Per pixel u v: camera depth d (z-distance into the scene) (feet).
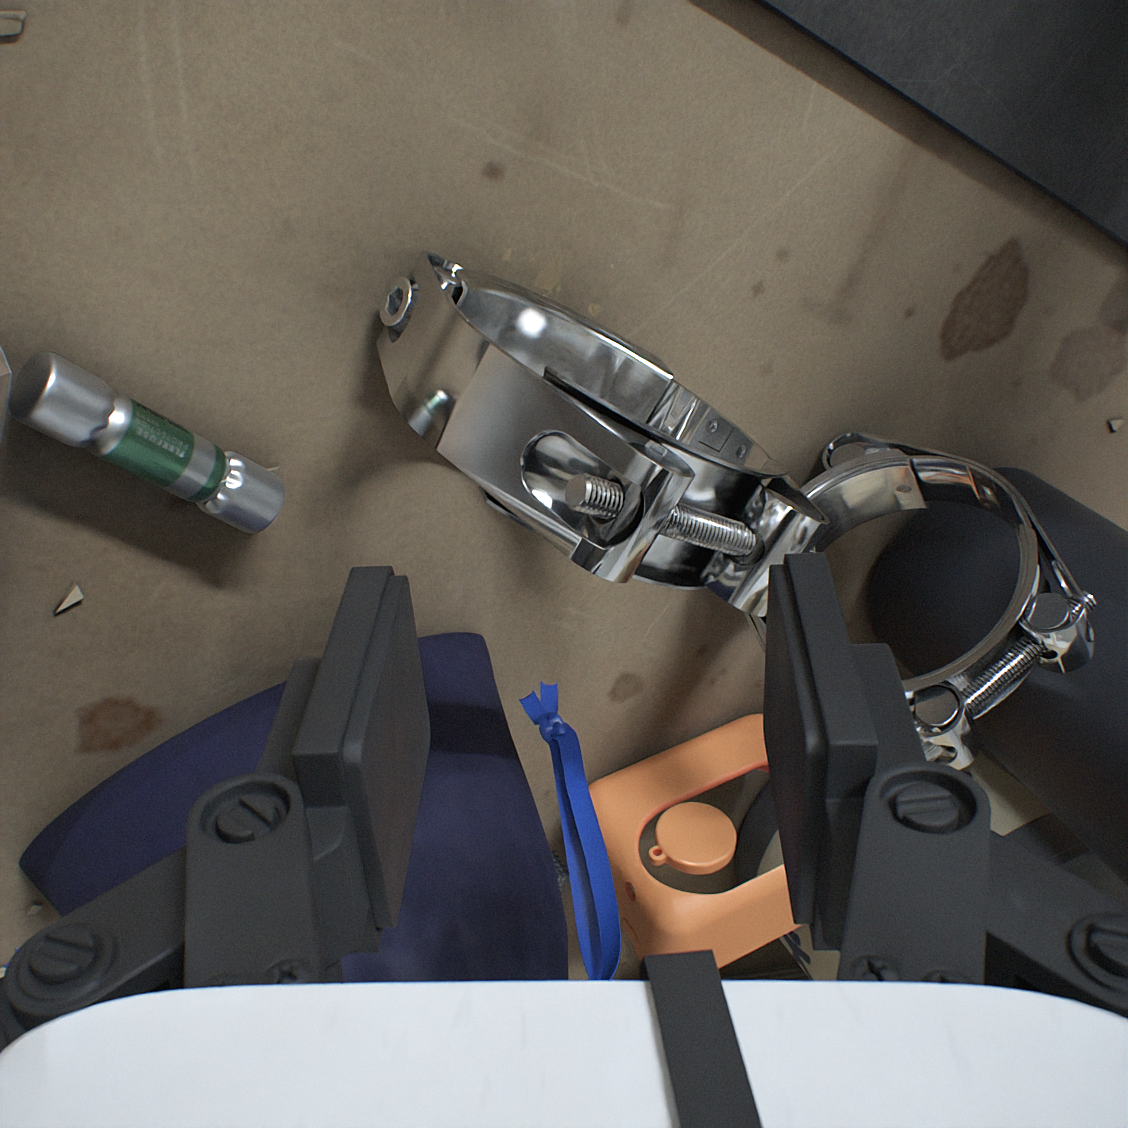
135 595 0.839
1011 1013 0.312
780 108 0.871
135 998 0.334
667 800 1.186
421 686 0.570
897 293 1.040
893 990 0.320
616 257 0.875
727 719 1.284
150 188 0.690
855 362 1.063
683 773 1.212
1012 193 1.039
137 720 0.901
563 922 0.819
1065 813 1.085
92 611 0.830
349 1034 0.316
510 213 0.813
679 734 1.256
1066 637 0.923
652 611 1.122
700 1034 0.304
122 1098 0.304
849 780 0.430
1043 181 1.029
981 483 1.033
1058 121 0.997
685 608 1.143
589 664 1.121
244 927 0.380
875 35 0.859
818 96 0.881
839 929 0.439
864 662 0.500
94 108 0.653
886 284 1.027
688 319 0.942
